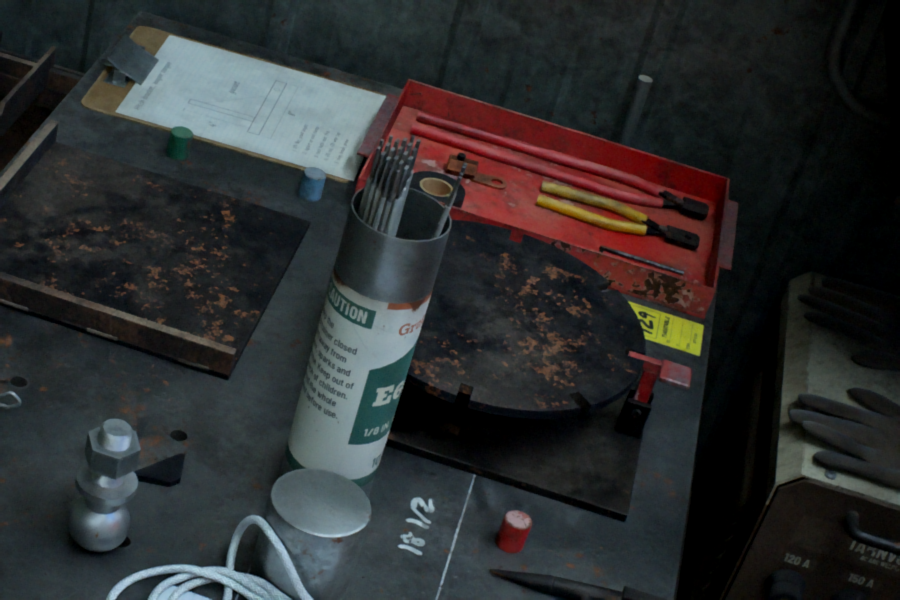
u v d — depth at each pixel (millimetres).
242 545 1511
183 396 1660
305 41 2294
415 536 1560
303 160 2042
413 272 1407
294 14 2278
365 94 2200
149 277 1794
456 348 1638
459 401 1692
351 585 1495
